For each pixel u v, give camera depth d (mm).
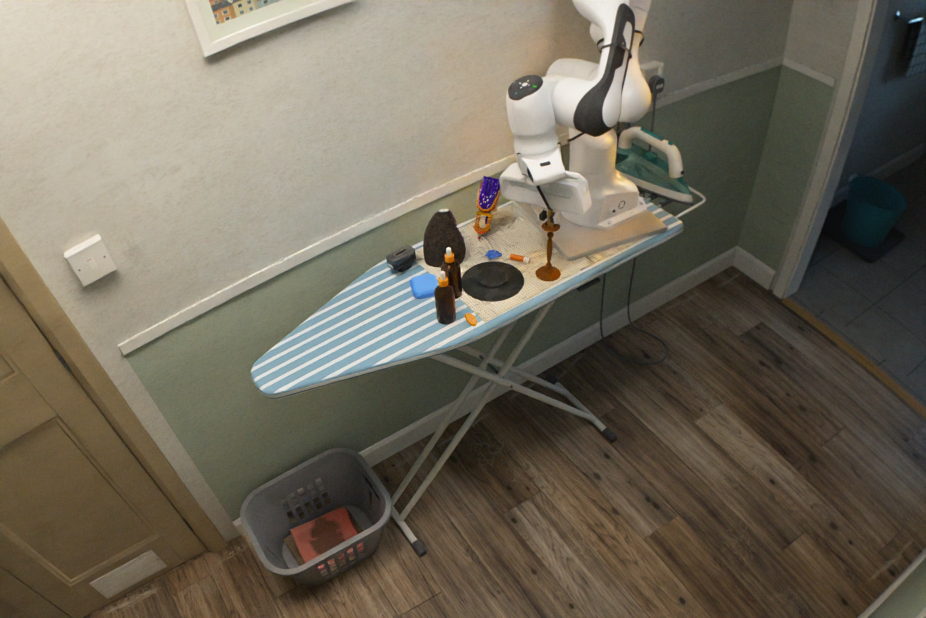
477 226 1500
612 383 2199
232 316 1545
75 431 1590
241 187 1301
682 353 2193
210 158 1223
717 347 2167
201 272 1415
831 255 2273
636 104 1103
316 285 1587
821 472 1788
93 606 2168
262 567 2139
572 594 1818
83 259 1238
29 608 2019
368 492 2019
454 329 1351
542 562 1900
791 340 2096
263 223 1391
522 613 1828
